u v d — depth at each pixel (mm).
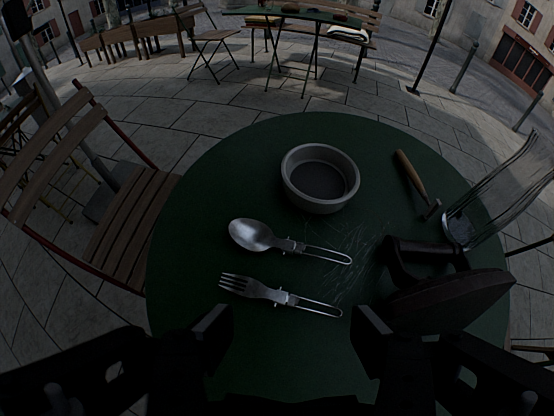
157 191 592
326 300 228
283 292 218
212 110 1556
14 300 642
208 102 1622
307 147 306
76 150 1327
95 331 705
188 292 224
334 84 1894
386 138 383
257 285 221
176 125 1455
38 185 307
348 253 259
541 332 664
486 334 192
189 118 1500
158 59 2303
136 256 479
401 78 2245
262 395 170
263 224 264
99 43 2072
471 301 148
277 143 353
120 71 2195
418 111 1804
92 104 426
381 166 340
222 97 1662
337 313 221
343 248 262
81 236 951
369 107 1709
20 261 786
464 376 166
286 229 272
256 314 217
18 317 598
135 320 773
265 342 202
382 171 334
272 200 293
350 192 264
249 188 302
